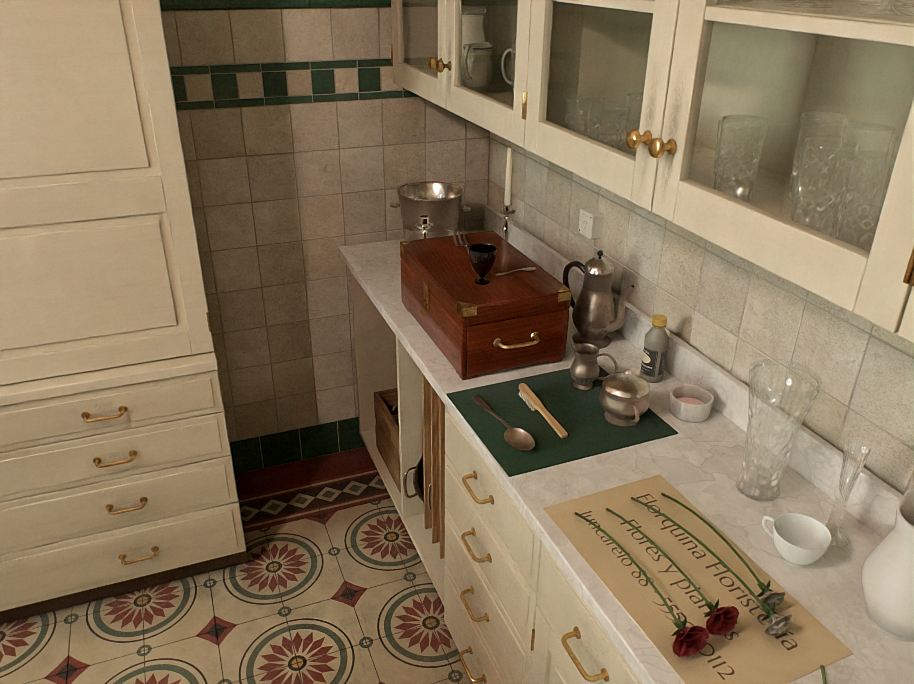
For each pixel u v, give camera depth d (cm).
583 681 130.3
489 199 274.9
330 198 254.1
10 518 201.6
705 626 114.0
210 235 244.8
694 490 142.9
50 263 180.9
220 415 211.7
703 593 119.8
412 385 226.7
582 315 190.0
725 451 154.2
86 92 168.1
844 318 135.3
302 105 237.6
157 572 226.9
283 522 264.2
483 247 181.0
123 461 202.7
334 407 291.0
